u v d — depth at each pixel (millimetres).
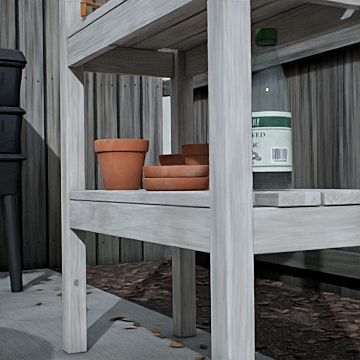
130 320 1563
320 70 2006
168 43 1332
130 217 1004
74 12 1287
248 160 762
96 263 2732
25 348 1324
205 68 1328
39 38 2605
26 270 2521
